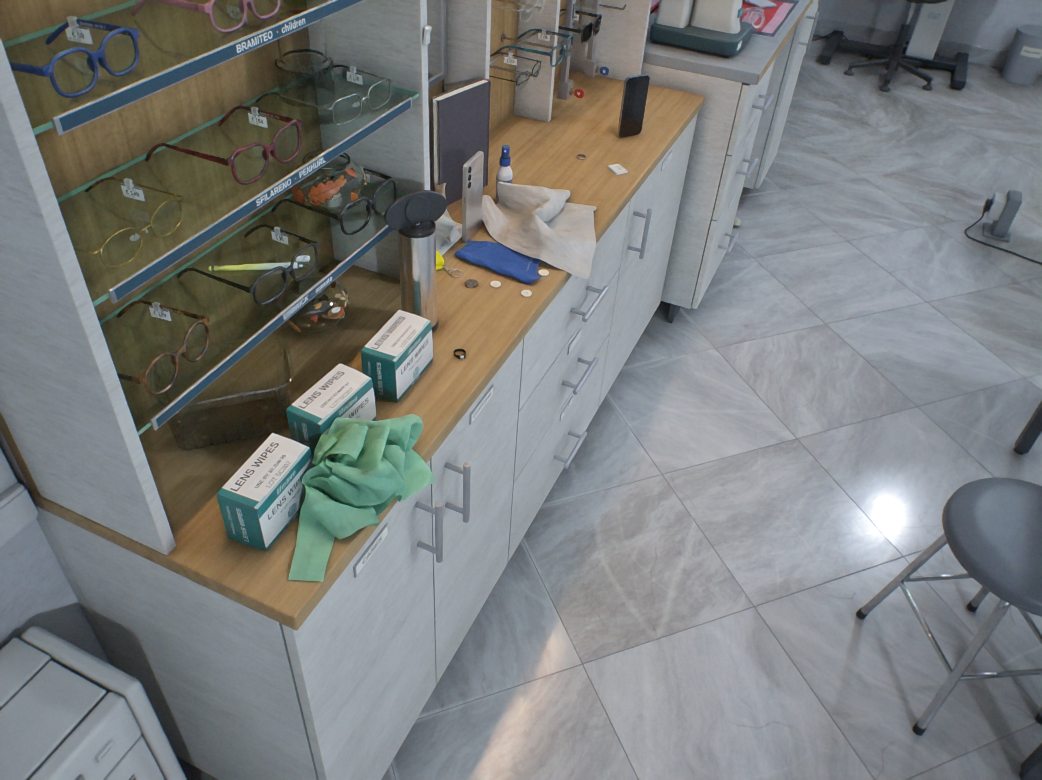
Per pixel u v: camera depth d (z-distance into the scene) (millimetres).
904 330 2864
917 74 4703
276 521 1035
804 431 2440
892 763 1682
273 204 1346
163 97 1069
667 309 2893
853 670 1841
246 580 1003
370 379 1178
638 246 2158
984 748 1717
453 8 1637
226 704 1254
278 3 958
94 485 995
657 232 2339
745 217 3437
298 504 1078
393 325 1275
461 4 1625
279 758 1295
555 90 2282
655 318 2847
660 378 2597
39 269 768
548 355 1676
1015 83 4865
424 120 1301
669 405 2500
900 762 1685
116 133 1019
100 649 1356
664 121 2152
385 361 1214
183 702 1339
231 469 1141
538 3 1675
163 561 1034
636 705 1752
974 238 3393
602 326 2059
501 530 1767
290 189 1375
